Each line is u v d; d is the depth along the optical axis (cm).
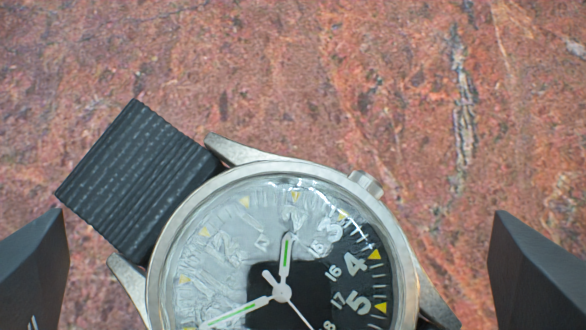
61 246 12.4
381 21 56.5
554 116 51.9
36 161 50.3
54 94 53.1
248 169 10.9
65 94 53.1
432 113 52.1
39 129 51.6
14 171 49.9
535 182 49.2
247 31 56.1
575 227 47.5
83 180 11.8
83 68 54.3
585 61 54.4
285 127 51.6
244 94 53.0
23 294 10.8
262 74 54.0
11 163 50.2
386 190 49.0
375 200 10.8
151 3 57.6
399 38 55.6
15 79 53.8
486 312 44.7
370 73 53.9
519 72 53.9
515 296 11.4
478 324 44.3
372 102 52.6
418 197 48.7
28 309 11.0
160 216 11.2
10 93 53.2
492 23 56.3
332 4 57.4
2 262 10.6
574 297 9.8
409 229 47.5
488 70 54.0
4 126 51.7
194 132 51.4
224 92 53.1
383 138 51.1
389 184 49.2
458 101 52.6
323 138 51.1
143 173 11.7
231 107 52.5
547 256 10.9
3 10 57.3
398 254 10.6
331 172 10.8
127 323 44.4
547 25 56.2
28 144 51.0
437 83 53.5
